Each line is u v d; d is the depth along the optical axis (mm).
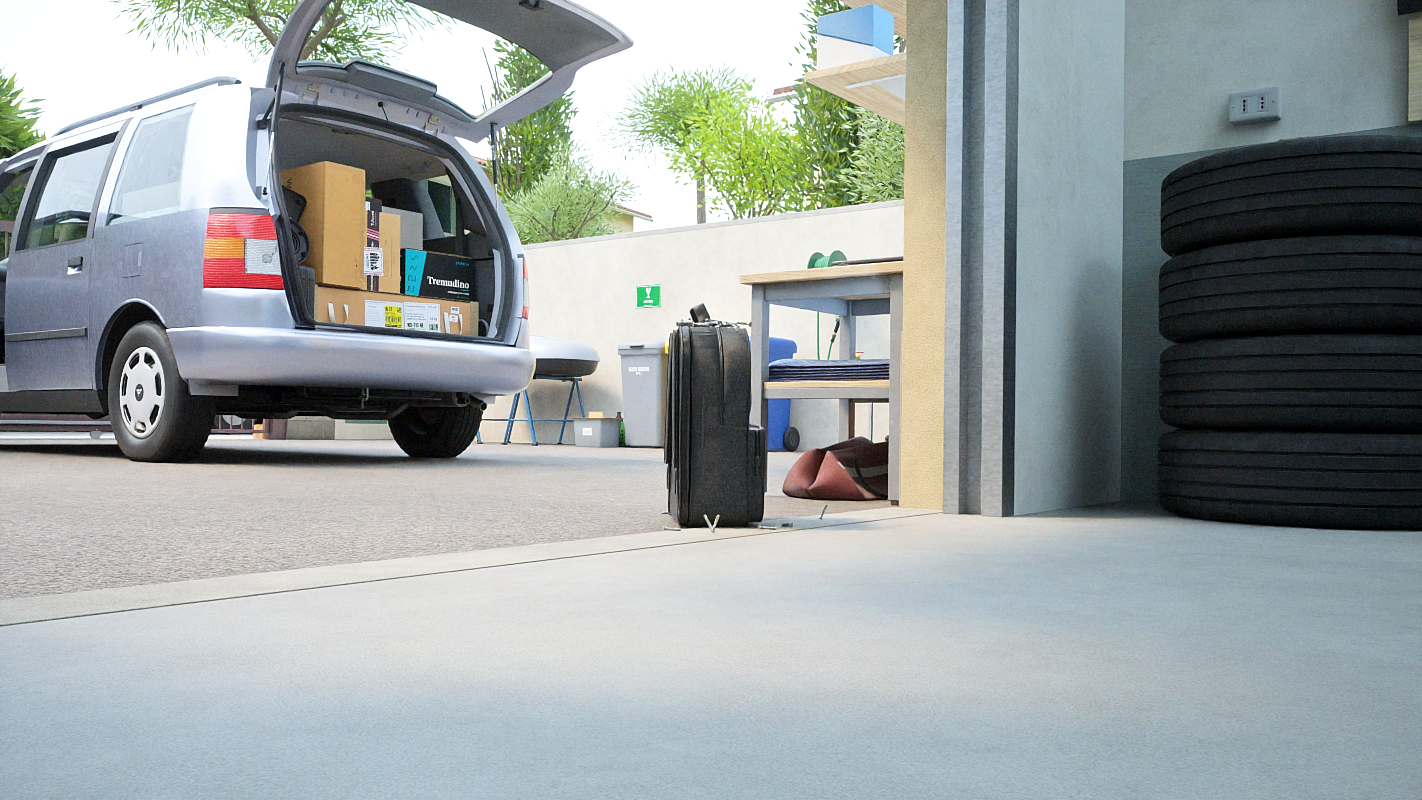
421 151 6002
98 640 1041
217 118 4978
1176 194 2714
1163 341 3267
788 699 854
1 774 650
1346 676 963
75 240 5456
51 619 1139
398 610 1228
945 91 2829
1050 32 2879
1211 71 3206
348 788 634
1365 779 677
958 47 2729
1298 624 1221
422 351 5166
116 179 5334
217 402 5381
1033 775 675
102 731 741
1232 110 3129
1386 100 2944
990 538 2127
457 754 701
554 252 10951
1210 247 2621
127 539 1896
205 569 1537
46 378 5632
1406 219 2414
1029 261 2770
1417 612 1316
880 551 1878
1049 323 2877
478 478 4082
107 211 5302
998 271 2655
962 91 2720
